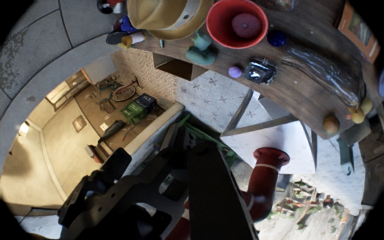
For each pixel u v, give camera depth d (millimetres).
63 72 288
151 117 2525
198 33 205
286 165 451
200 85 1414
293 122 284
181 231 188
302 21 78
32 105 189
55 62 218
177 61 925
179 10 162
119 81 2999
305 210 1238
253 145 509
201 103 1689
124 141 2130
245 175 1940
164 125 1776
